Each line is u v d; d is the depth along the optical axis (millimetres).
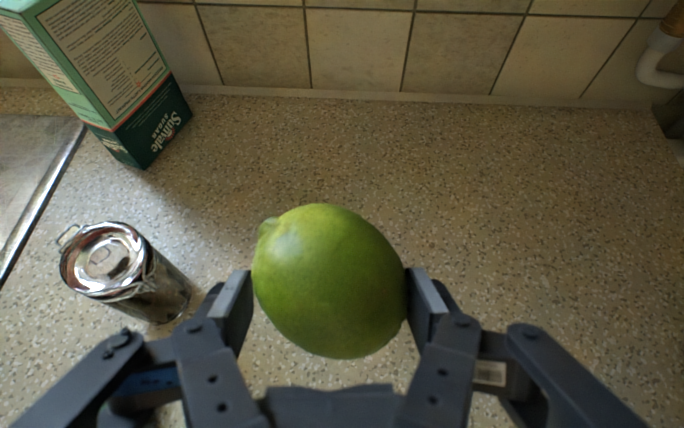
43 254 335
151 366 99
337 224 135
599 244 344
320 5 350
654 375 286
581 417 78
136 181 377
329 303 123
